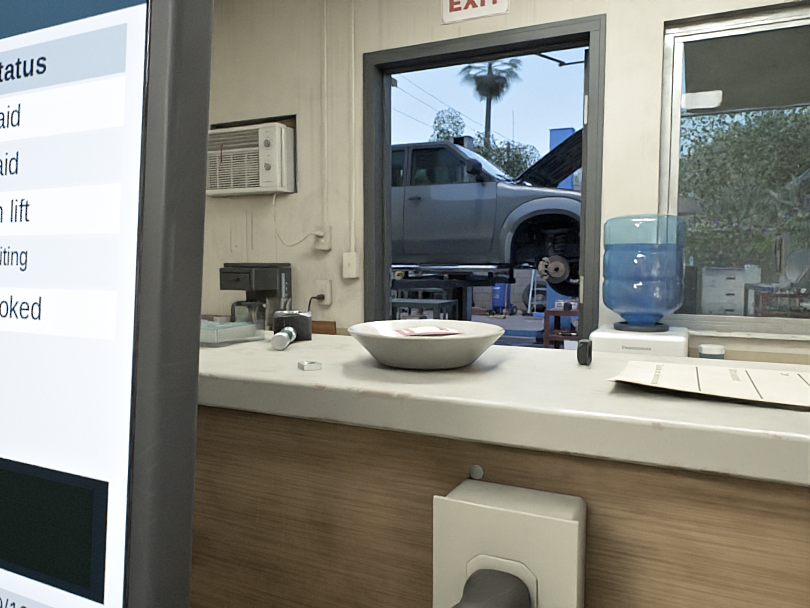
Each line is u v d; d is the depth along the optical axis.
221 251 3.200
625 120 2.309
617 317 2.370
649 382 0.333
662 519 0.288
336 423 0.364
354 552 0.365
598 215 2.363
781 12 2.111
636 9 2.266
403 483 0.347
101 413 0.224
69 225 0.234
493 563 0.286
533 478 0.314
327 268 2.926
